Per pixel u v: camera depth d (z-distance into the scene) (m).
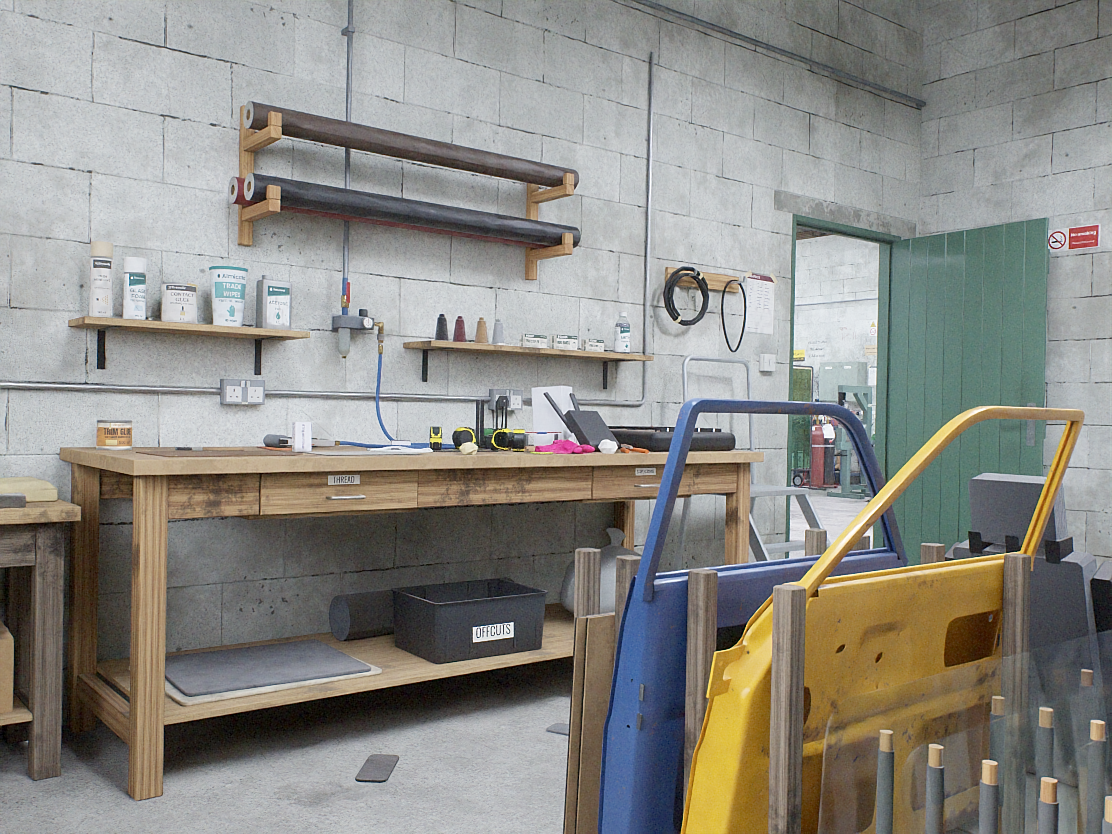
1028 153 5.581
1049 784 1.464
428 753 3.012
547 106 4.352
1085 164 5.339
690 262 4.903
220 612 3.512
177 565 3.418
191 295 3.270
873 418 15.833
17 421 3.111
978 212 5.805
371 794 2.682
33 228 3.130
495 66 4.181
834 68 5.479
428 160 3.757
